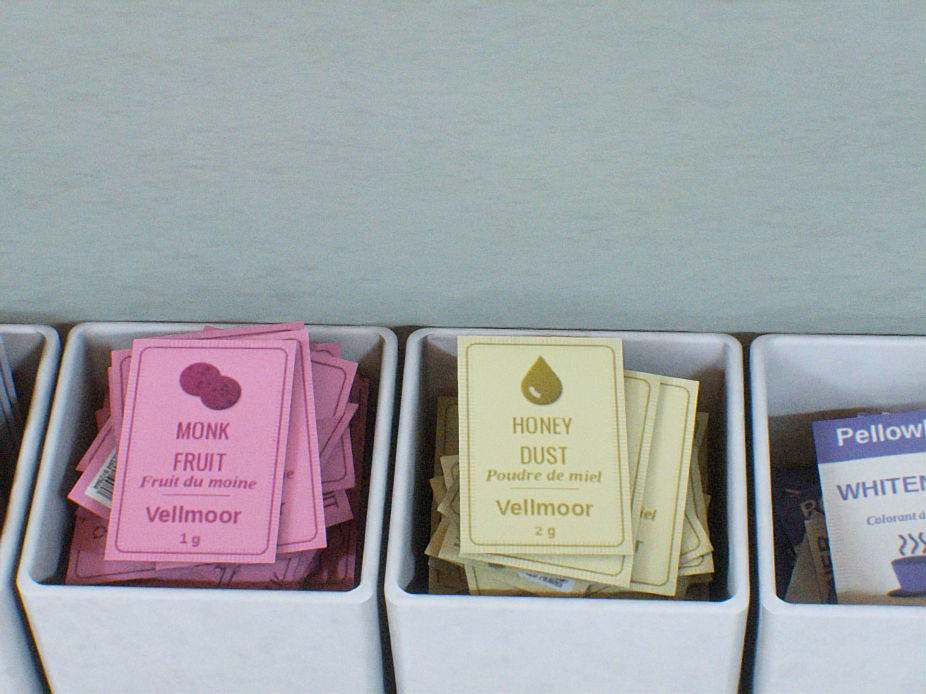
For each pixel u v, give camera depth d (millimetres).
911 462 674
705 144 650
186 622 642
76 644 653
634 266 687
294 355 663
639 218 672
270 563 661
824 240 675
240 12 623
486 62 632
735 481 653
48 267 699
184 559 638
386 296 701
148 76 642
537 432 656
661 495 656
